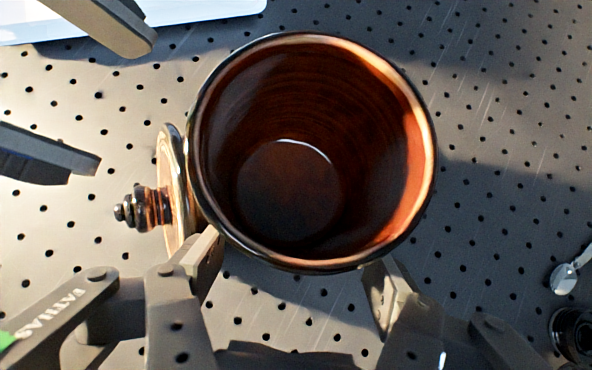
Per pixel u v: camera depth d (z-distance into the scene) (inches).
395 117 5.55
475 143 11.05
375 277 4.70
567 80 12.24
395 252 9.76
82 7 3.66
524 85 11.93
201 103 4.44
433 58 11.72
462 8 12.49
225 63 4.62
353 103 6.54
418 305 3.55
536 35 12.61
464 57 11.92
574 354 8.82
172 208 6.71
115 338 3.37
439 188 10.46
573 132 11.67
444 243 10.02
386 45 11.61
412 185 4.93
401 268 4.77
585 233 10.71
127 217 6.55
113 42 4.26
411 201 4.67
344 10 11.77
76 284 3.18
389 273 4.28
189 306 2.80
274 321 8.87
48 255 8.70
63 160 3.33
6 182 8.91
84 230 8.85
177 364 2.19
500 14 12.65
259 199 9.40
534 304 9.89
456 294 9.67
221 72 4.60
